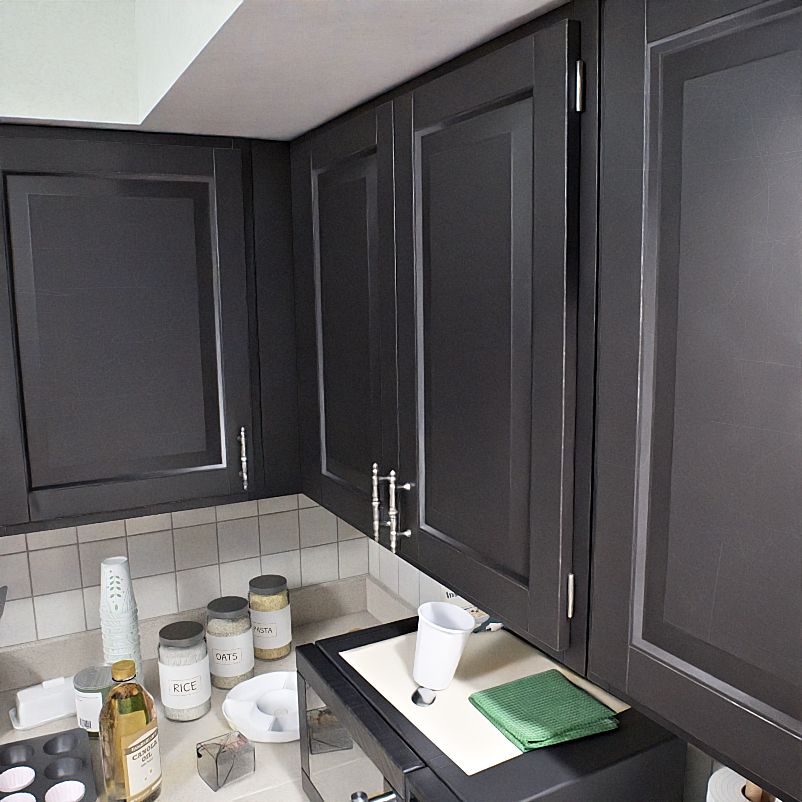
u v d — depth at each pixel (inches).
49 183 52.63
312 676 47.87
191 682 61.08
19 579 66.48
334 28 34.40
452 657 43.73
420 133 41.61
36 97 50.13
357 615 82.10
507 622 39.20
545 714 40.88
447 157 39.18
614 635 30.95
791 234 22.53
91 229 54.21
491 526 38.51
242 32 34.62
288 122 54.36
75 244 53.83
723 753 26.30
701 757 43.36
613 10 27.94
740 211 24.06
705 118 24.89
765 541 24.28
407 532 46.33
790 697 23.95
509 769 36.91
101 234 54.58
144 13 49.32
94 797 50.26
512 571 37.58
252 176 60.04
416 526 45.60
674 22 25.51
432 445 43.19
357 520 53.44
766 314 23.57
